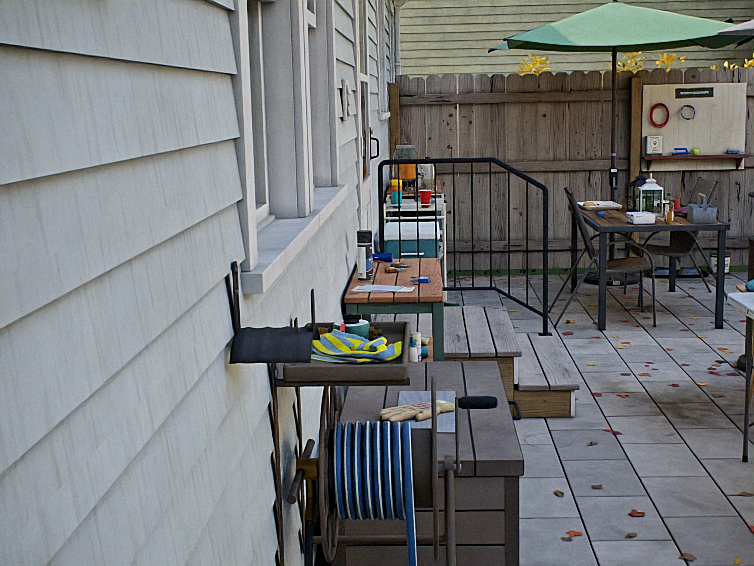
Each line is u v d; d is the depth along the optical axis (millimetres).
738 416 5321
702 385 5904
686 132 9472
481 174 9676
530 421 5326
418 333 4438
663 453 4801
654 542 3848
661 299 8409
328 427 2515
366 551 3039
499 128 9596
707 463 4657
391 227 6969
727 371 6185
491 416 3373
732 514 4086
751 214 9627
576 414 5423
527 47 9896
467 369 3967
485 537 3016
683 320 7606
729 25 8070
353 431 2496
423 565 3039
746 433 4633
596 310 8041
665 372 6198
